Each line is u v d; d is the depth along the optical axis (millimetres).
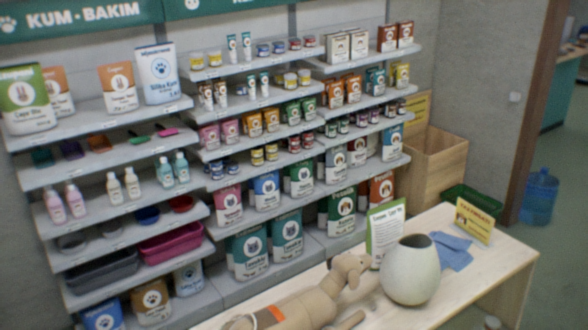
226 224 2842
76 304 2433
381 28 2972
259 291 3209
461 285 1834
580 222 3827
